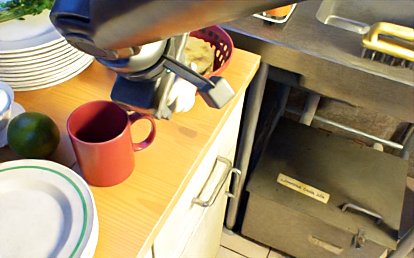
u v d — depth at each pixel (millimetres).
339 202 1243
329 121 1652
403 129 1596
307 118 1565
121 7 232
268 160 1339
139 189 574
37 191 516
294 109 1689
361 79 794
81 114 551
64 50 655
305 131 1436
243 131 1110
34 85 675
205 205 725
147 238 524
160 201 563
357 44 841
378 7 1185
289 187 1271
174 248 739
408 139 1542
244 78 749
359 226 1191
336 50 823
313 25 880
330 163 1345
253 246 1491
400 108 950
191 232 834
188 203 716
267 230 1391
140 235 527
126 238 523
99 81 721
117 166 547
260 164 1326
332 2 1215
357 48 832
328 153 1373
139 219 542
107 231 528
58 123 649
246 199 1625
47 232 479
